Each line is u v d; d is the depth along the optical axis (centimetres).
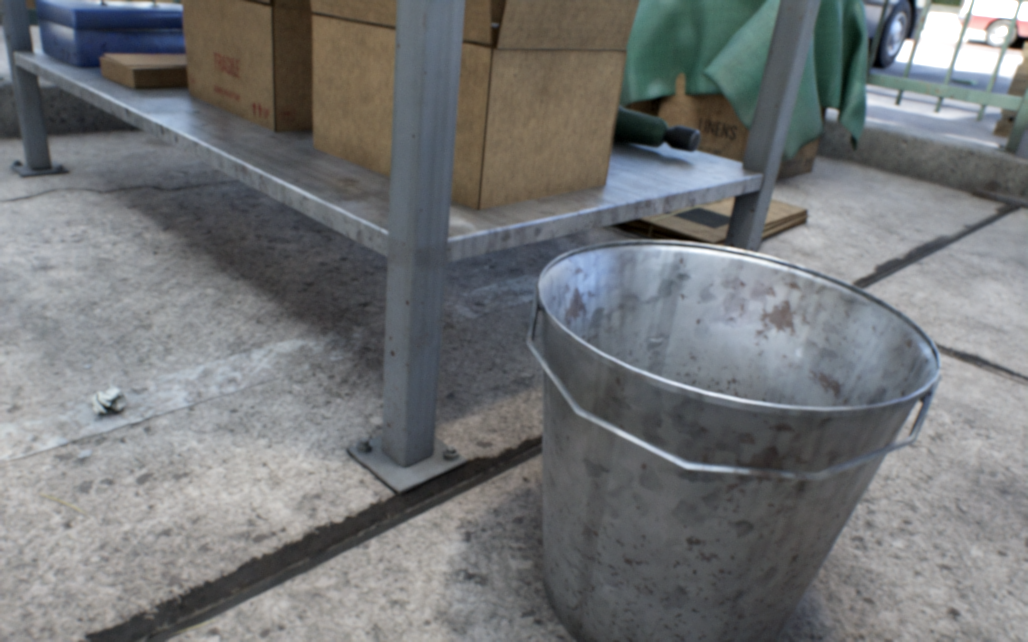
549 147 81.9
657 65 222.5
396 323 70.5
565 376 49.6
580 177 87.9
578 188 88.4
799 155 221.5
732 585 49.8
